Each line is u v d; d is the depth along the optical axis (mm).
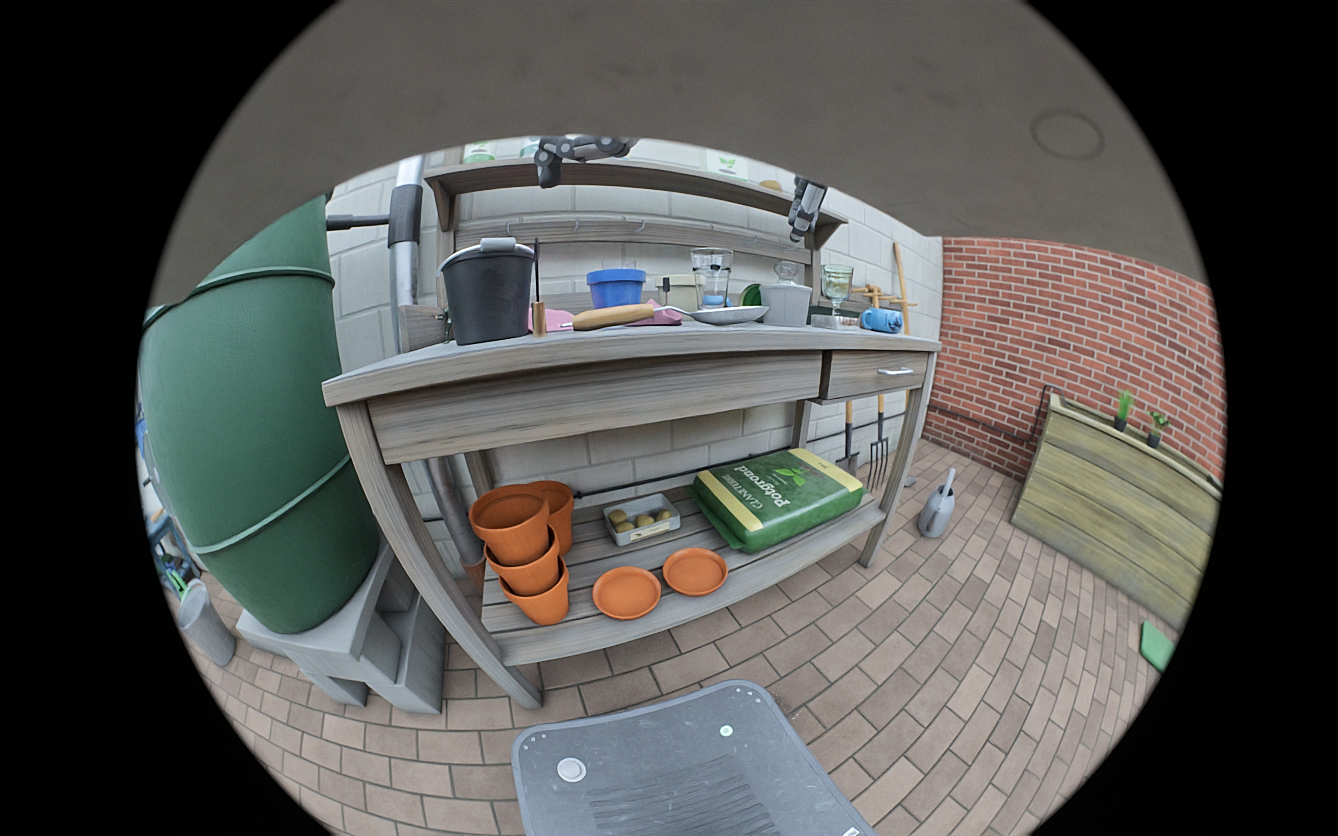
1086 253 522
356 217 346
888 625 707
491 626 506
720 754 297
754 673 643
